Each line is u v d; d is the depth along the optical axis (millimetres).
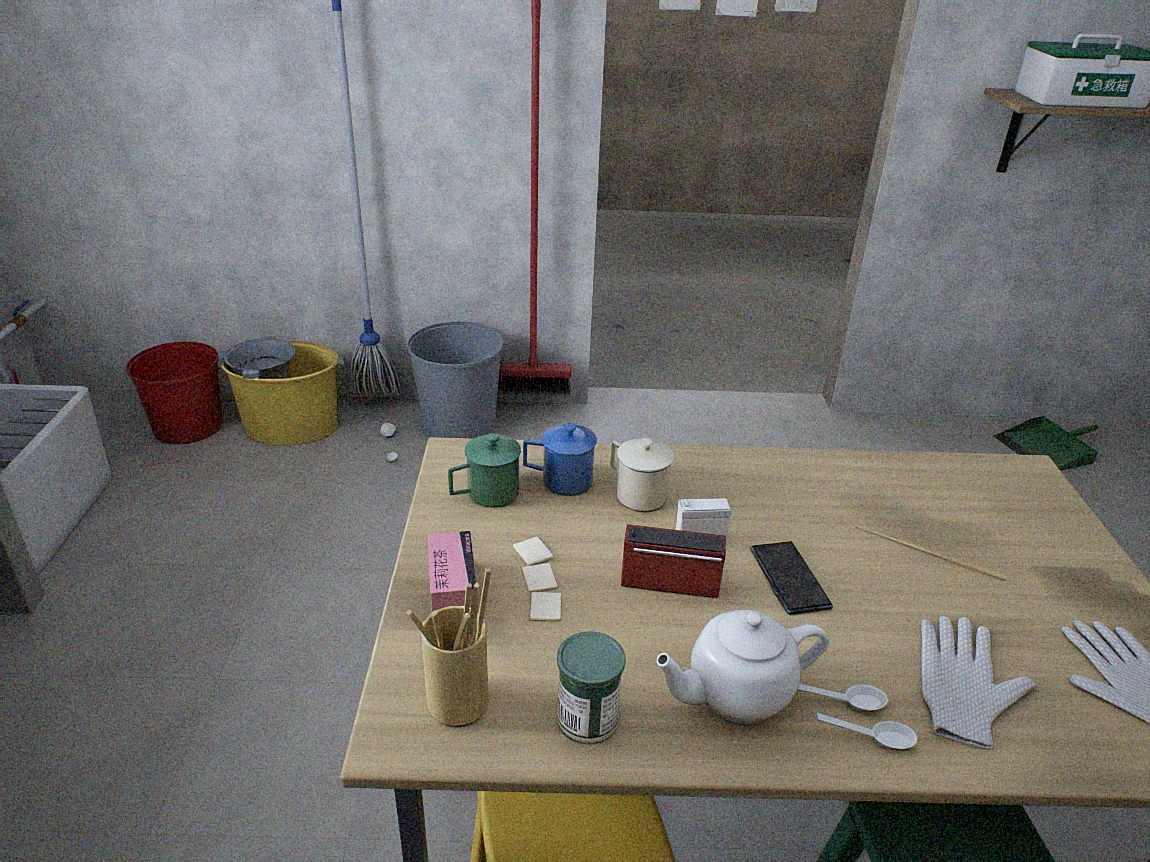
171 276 2990
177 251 2942
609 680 1047
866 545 1452
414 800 1161
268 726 1999
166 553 2484
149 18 2560
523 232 2897
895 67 2700
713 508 1406
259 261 2959
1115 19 2540
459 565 1277
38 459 2366
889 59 4663
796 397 3333
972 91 2649
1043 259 2932
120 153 2770
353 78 2644
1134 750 1122
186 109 2696
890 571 1399
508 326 3080
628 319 3870
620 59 4674
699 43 4629
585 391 3219
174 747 1945
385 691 1167
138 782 1869
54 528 2455
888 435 3124
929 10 2532
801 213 5114
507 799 1349
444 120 2707
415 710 1142
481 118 2703
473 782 1060
